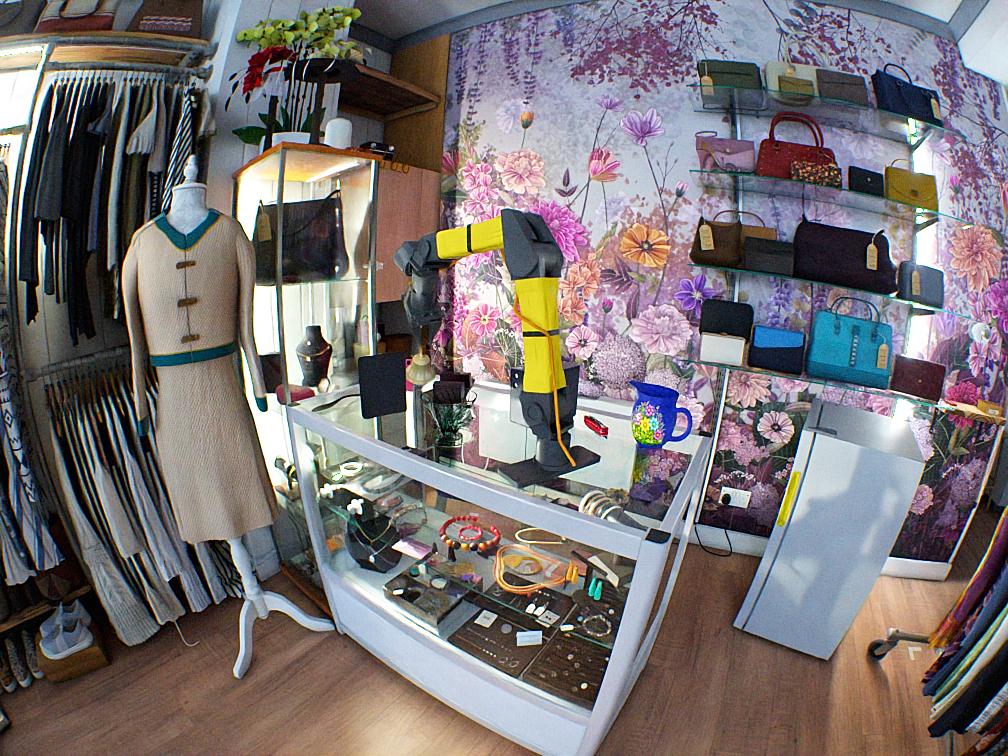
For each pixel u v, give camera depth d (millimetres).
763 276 1495
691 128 1494
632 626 602
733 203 1500
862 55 956
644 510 974
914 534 1282
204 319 856
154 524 977
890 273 1055
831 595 1025
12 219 513
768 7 1102
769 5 1095
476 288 2204
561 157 1815
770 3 1088
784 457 1611
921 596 1142
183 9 785
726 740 833
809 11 1004
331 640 1249
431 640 941
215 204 1121
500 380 2257
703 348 1450
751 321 1452
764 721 862
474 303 2231
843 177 1217
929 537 1231
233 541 1066
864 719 703
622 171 1698
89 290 1031
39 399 866
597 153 1729
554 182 1864
